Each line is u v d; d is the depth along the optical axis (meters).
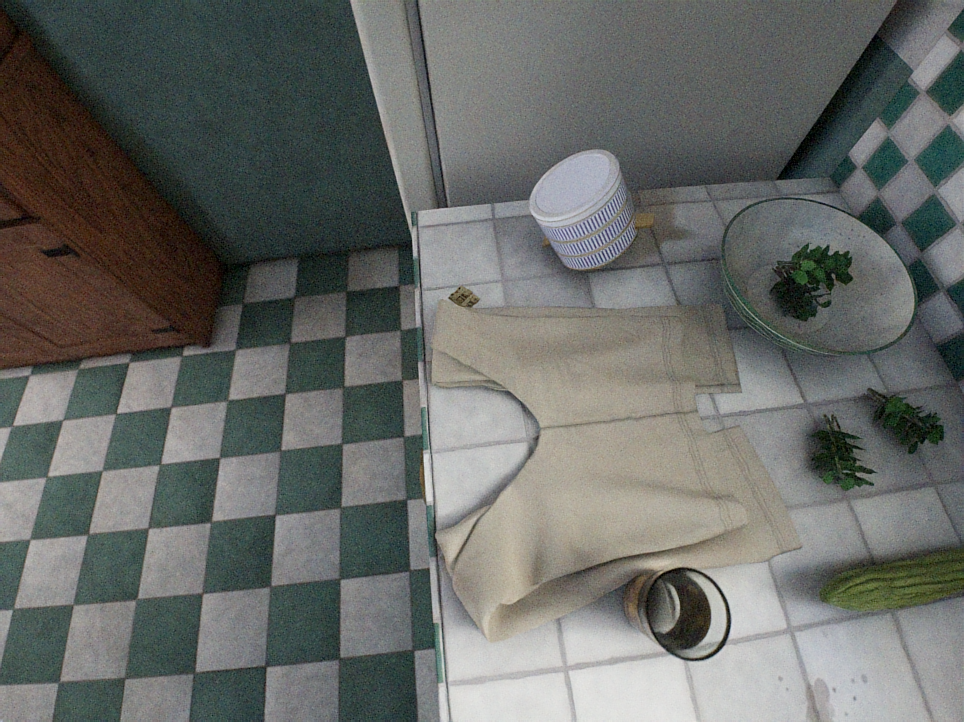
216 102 1.056
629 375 0.430
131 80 0.973
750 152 0.566
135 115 1.050
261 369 1.414
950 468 0.395
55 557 1.165
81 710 1.008
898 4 0.440
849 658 0.331
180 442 1.309
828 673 0.327
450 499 0.390
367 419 1.334
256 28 0.921
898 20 0.444
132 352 1.445
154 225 1.231
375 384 1.384
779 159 0.582
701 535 0.364
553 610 0.334
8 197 0.833
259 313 1.507
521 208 0.540
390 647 1.074
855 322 0.442
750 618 0.346
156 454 1.293
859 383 0.434
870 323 0.433
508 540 0.363
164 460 1.285
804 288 0.455
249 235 1.485
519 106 0.474
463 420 0.422
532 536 0.369
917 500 0.383
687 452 0.400
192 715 1.009
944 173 0.416
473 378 0.428
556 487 0.382
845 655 0.332
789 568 0.361
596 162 0.418
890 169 0.474
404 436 1.312
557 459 0.399
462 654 0.339
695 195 0.548
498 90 0.454
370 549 1.175
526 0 0.378
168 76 0.980
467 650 0.340
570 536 0.364
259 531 1.197
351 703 1.023
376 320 1.488
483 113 0.476
